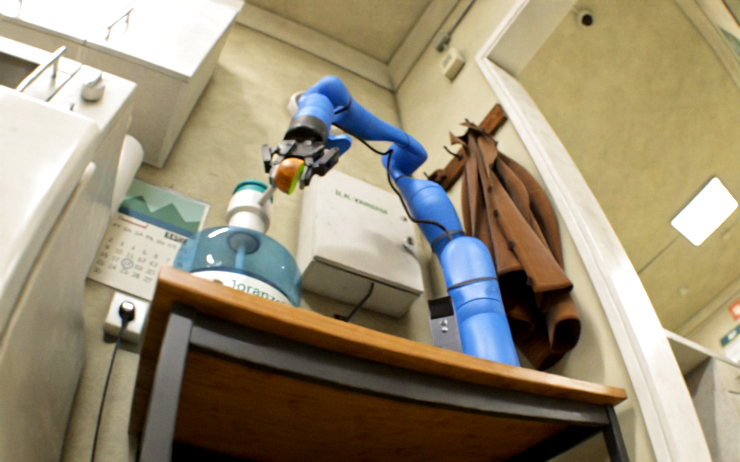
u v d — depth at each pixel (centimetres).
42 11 86.1
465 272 81.7
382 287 121.1
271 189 98.2
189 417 62.5
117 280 90.3
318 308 118.3
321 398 58.2
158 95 103.3
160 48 102.6
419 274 127.7
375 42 233.7
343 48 233.2
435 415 64.4
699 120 271.5
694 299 436.3
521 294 95.8
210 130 142.3
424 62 222.0
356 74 235.9
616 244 101.9
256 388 55.7
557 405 63.2
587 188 118.7
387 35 231.1
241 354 43.3
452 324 63.0
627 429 69.9
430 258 155.4
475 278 79.7
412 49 234.1
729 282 422.6
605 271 87.9
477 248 84.7
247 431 66.1
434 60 211.1
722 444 96.2
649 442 64.5
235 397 57.5
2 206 27.7
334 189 133.2
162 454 31.8
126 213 102.9
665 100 261.0
